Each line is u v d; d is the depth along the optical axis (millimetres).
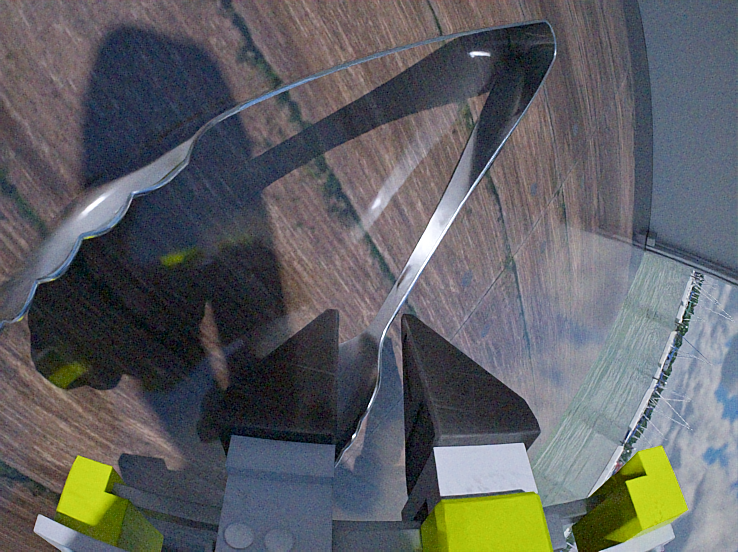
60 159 71
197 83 88
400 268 161
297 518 68
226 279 113
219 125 96
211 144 97
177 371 111
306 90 109
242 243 113
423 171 152
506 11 154
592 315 411
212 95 92
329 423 80
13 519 74
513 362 278
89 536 59
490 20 149
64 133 69
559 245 269
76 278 83
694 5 239
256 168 108
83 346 88
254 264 118
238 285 117
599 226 330
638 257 547
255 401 83
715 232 444
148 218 92
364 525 81
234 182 105
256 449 76
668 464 74
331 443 79
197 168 97
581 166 260
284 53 100
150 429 109
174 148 65
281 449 77
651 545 61
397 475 222
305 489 74
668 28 296
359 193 135
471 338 220
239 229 111
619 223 387
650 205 524
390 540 69
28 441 79
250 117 101
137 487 110
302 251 128
